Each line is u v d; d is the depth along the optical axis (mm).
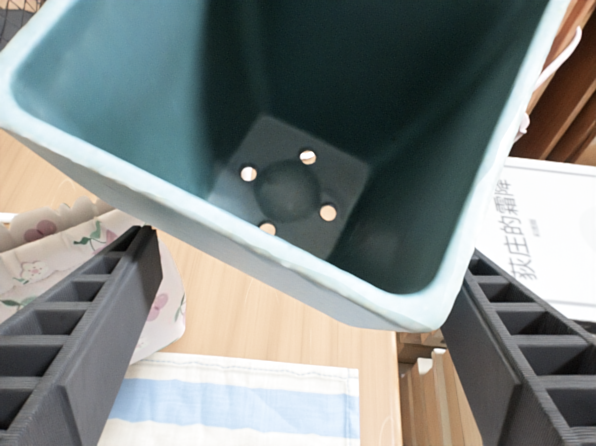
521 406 62
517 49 103
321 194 172
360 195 172
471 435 264
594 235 346
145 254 93
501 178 370
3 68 83
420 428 336
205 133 159
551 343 68
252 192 170
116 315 78
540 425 57
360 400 253
